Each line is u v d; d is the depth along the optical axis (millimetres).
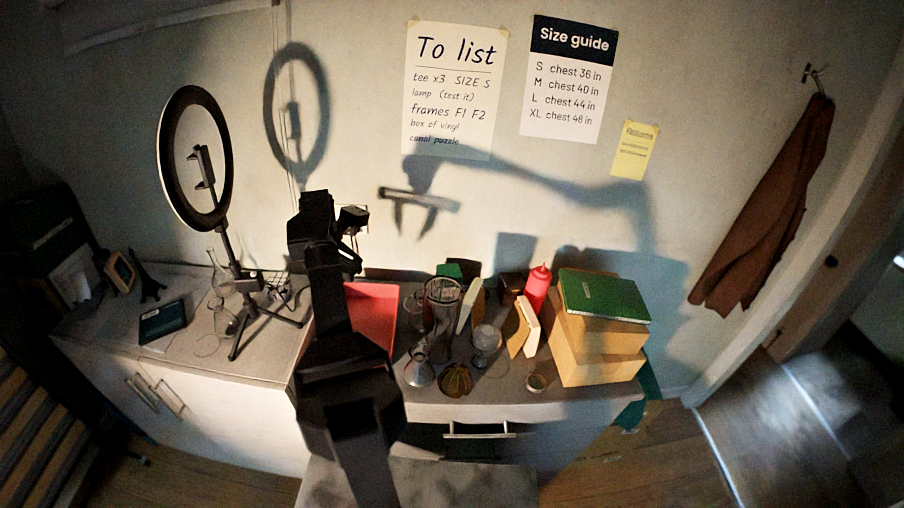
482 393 639
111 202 731
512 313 747
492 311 847
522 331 690
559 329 708
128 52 494
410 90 627
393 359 692
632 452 1237
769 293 1001
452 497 512
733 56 537
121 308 675
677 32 525
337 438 229
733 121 635
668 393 1443
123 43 478
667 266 928
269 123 651
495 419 681
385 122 669
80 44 431
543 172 745
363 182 754
